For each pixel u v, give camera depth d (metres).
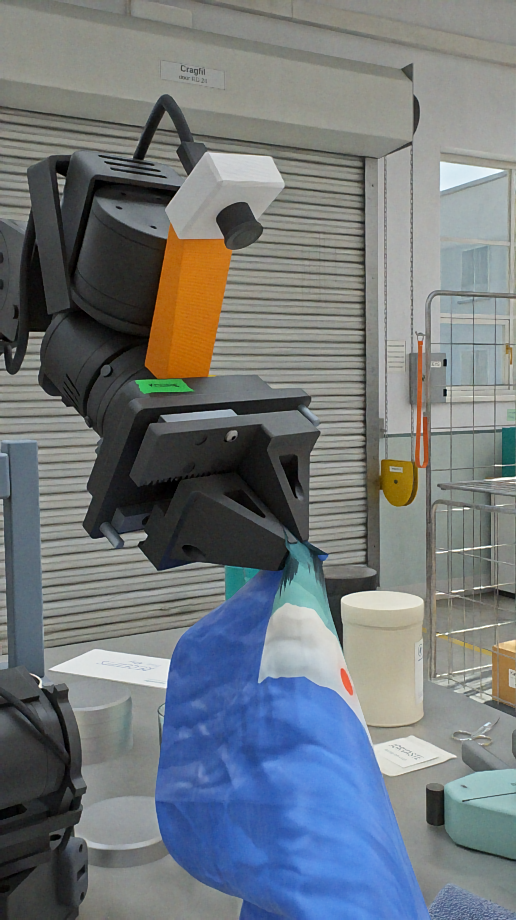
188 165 0.369
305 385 4.986
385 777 0.922
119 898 0.712
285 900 0.304
